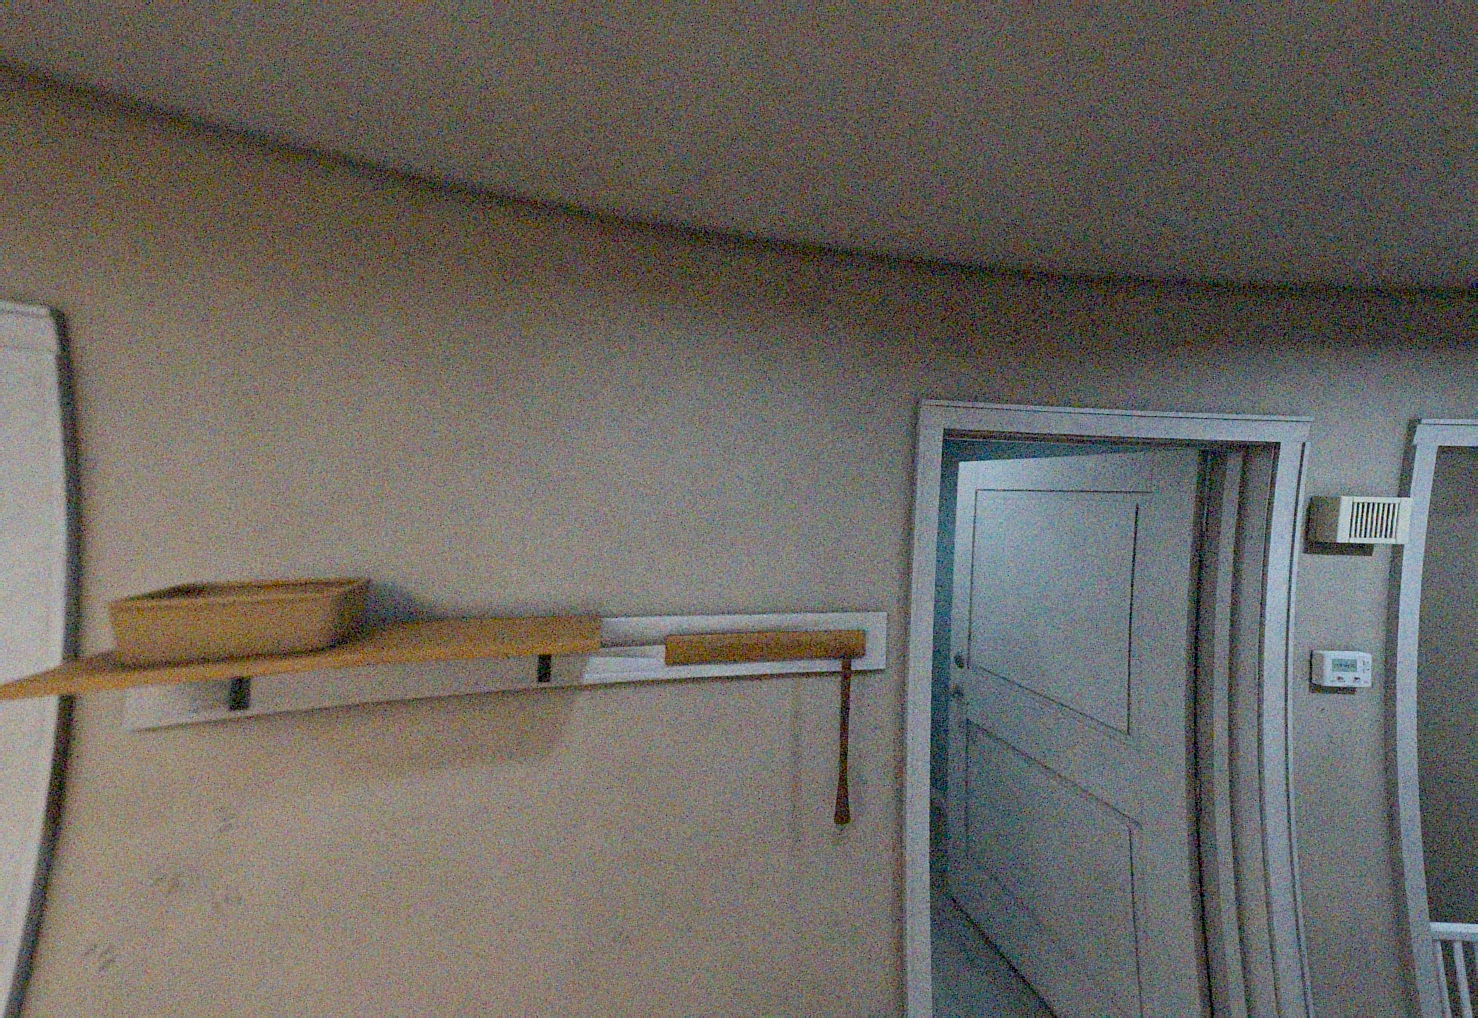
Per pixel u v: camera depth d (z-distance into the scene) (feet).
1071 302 4.534
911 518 4.318
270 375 3.299
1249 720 5.204
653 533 3.848
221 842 3.394
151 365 3.194
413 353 3.446
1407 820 5.438
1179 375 4.803
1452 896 7.613
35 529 3.110
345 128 3.054
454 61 2.520
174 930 3.384
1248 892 5.326
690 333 3.833
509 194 3.499
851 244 3.950
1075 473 6.521
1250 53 2.500
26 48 2.916
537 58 2.451
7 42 2.905
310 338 3.330
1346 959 5.403
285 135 3.188
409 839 3.605
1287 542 5.078
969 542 8.072
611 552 3.787
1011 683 7.393
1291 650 5.121
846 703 4.077
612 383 3.727
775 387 4.001
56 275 3.114
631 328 3.737
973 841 8.092
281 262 3.288
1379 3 2.372
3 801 3.166
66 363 3.126
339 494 3.399
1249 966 5.391
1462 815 7.470
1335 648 5.290
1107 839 6.279
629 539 3.811
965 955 7.658
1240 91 2.693
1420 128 3.094
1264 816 5.180
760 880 4.180
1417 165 3.397
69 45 2.838
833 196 3.344
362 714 3.499
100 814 3.277
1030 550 7.085
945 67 2.427
